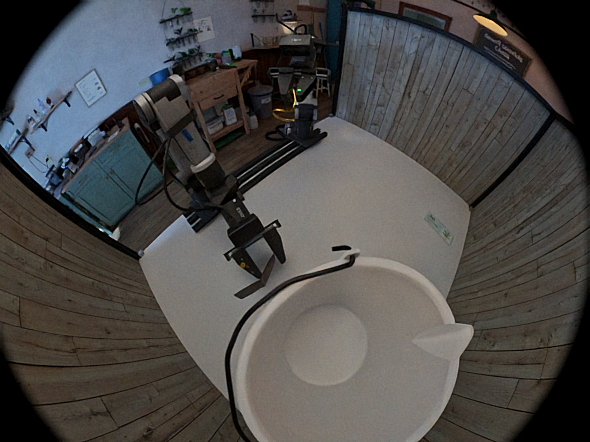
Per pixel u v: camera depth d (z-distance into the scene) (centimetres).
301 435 15.0
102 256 33.7
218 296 48.2
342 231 55.8
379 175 66.4
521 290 15.1
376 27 35.8
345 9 34.5
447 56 26.9
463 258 46.4
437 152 58.7
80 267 23.0
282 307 19.9
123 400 12.5
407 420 12.9
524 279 15.4
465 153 47.4
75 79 47.3
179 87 22.0
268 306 19.0
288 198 62.3
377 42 41.4
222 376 37.7
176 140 27.3
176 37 90.0
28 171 47.8
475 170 47.4
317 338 40.3
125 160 117.7
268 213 59.9
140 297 40.1
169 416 17.0
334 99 78.8
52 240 17.0
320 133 79.9
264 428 12.8
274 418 16.0
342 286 28.4
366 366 33.6
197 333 43.2
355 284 27.3
